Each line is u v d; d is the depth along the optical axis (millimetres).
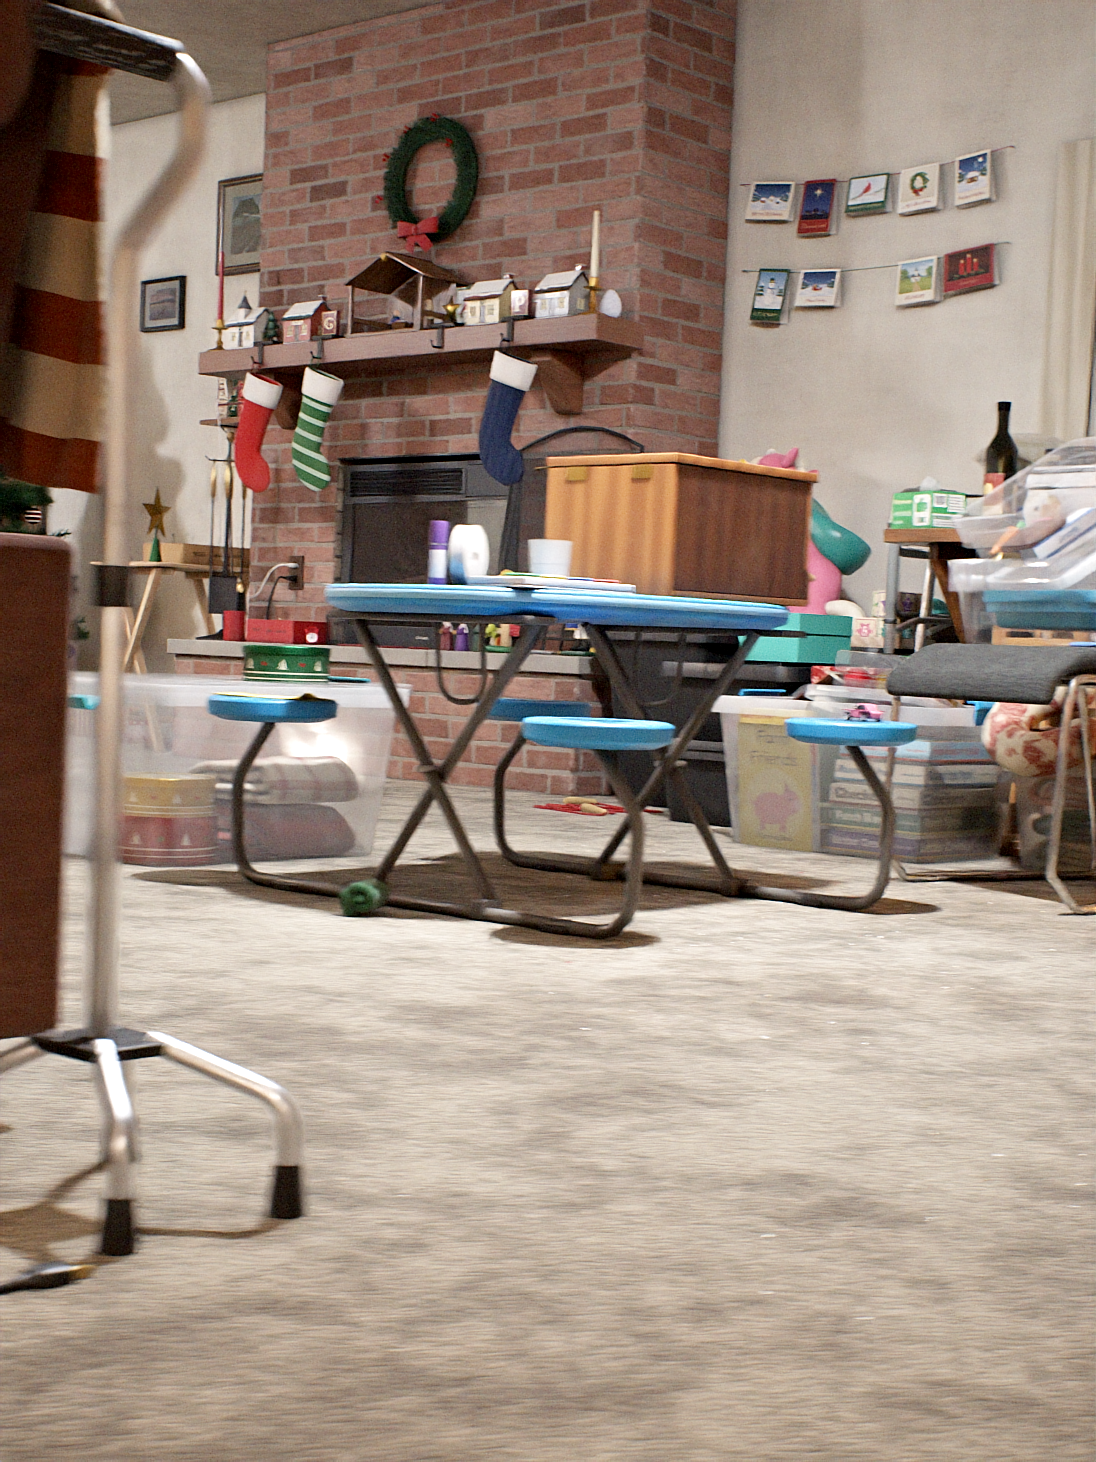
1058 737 4303
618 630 3929
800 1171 1764
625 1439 1150
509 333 6294
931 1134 1923
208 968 2711
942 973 2923
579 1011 2499
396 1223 1558
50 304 2036
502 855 4311
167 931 3034
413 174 6887
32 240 2033
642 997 2616
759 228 6484
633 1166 1759
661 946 3078
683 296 6423
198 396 8284
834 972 2889
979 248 5947
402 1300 1377
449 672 6423
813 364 6353
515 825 5047
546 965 2847
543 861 4059
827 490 6321
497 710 4002
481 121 6683
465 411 6735
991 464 4966
